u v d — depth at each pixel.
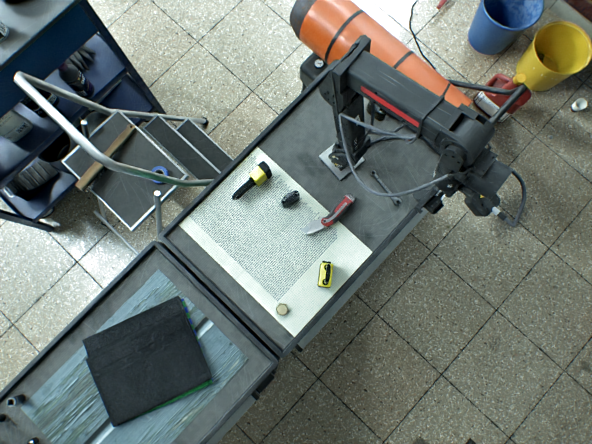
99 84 1.667
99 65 1.679
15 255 2.061
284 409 1.949
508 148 2.149
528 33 2.251
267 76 2.210
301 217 1.138
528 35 2.249
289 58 2.226
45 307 2.021
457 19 2.263
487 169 0.713
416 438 1.930
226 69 2.216
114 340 1.075
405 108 0.692
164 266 1.117
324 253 1.122
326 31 1.711
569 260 2.059
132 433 1.049
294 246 1.125
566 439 1.930
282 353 1.069
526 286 2.039
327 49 1.744
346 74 0.725
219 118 2.173
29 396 1.065
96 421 1.054
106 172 1.441
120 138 1.431
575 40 2.062
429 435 1.932
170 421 1.054
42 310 2.019
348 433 1.933
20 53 1.247
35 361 1.066
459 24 2.258
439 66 2.220
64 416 1.055
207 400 1.062
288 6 2.274
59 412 1.057
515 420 1.943
